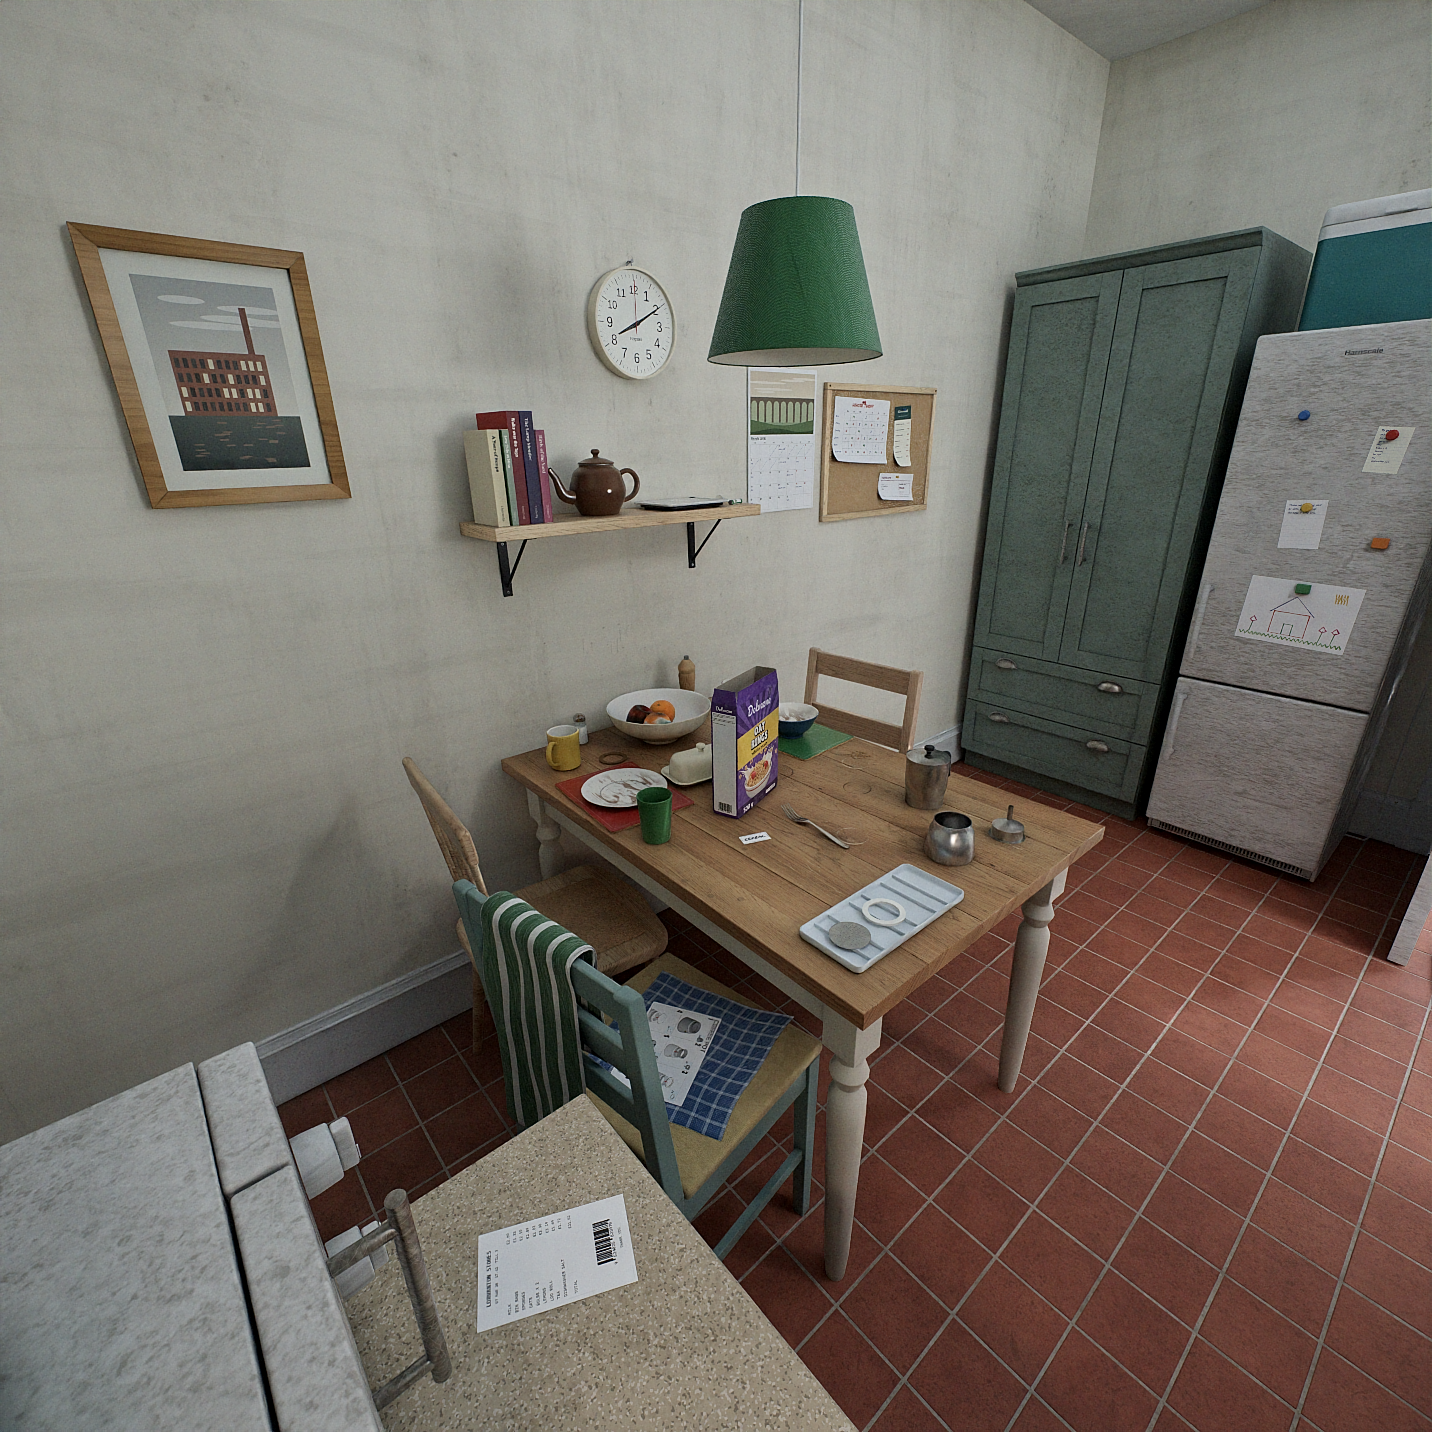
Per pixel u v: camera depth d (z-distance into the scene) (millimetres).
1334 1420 1172
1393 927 2329
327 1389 283
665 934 1661
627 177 1717
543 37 1519
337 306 1413
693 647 2262
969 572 3204
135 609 1338
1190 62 2667
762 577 2375
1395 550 2110
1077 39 2675
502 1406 482
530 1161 647
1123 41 2697
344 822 1699
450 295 1539
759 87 1879
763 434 2200
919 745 3303
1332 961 2185
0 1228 342
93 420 1232
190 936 1551
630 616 2073
